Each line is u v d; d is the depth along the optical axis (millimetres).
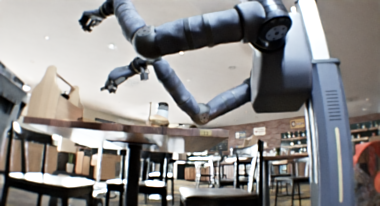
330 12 2508
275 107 712
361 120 7694
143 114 9967
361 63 3717
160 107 1329
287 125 9839
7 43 3908
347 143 525
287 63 576
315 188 573
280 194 4403
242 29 513
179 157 3663
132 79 6055
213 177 2614
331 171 516
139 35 518
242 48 3608
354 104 6329
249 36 515
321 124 571
